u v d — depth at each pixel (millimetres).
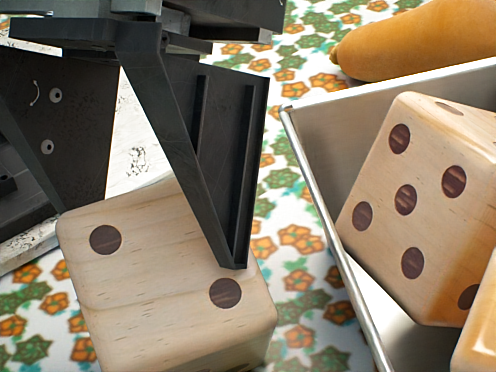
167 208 382
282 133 556
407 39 542
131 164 534
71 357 447
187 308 367
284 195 515
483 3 511
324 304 453
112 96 422
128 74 322
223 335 365
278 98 583
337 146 457
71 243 375
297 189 517
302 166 409
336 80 590
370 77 568
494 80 454
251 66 613
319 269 470
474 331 248
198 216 355
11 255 490
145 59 311
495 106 462
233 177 365
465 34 512
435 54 528
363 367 422
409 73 548
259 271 378
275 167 534
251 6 349
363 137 457
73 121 408
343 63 574
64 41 336
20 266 498
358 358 426
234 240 363
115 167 533
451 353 422
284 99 581
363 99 447
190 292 370
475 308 256
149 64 312
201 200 347
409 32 541
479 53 510
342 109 448
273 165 535
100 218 379
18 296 481
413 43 539
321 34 631
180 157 336
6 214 498
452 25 518
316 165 461
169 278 371
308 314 449
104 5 319
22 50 385
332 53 584
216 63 620
